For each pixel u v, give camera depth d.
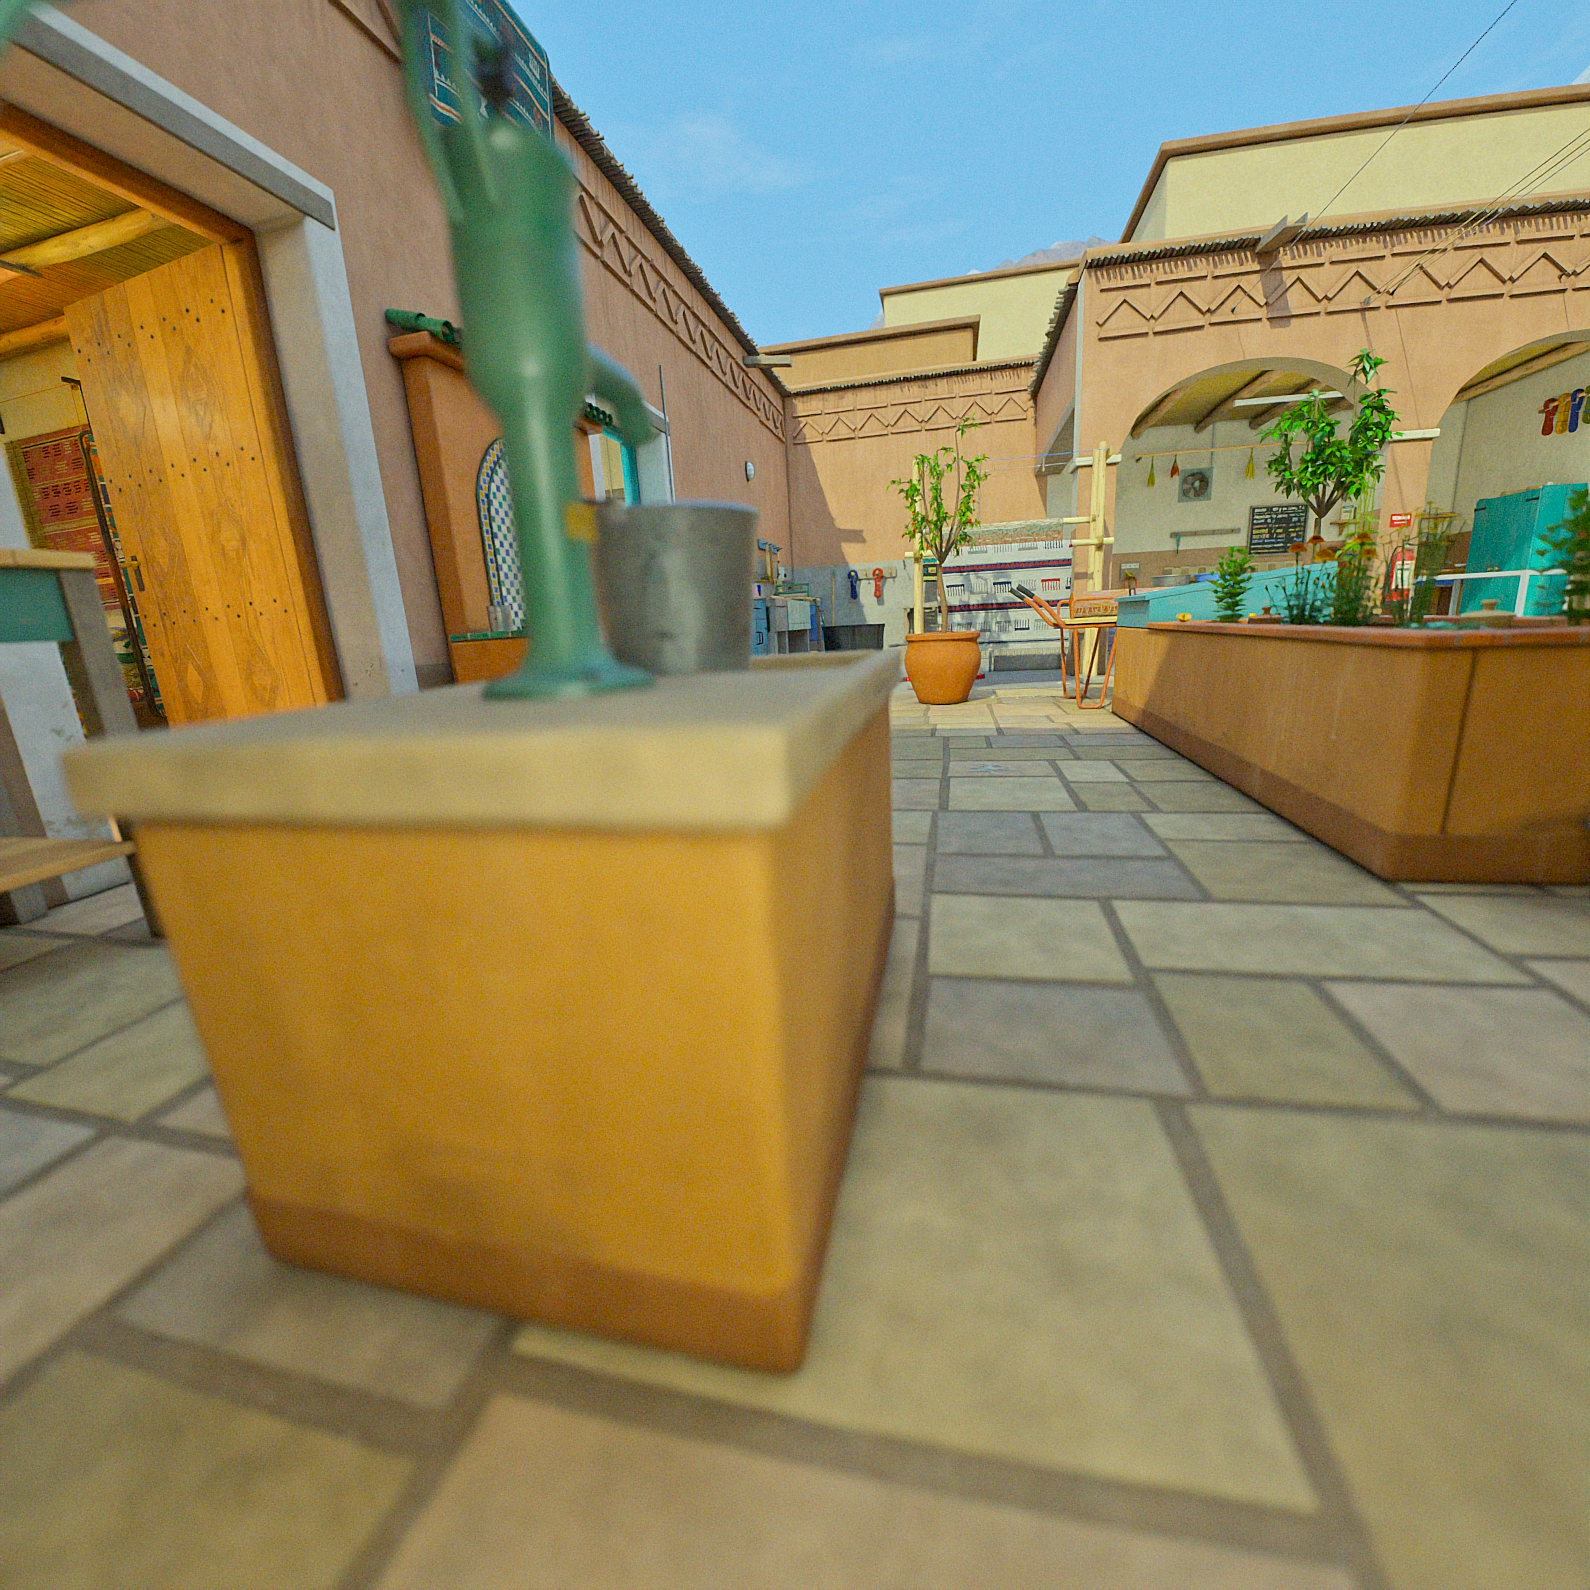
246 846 0.498
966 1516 0.430
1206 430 7.989
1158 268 5.089
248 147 2.079
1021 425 8.421
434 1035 0.504
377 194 2.584
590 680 0.621
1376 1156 0.693
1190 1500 0.432
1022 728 3.432
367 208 2.541
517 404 0.587
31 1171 0.771
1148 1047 0.899
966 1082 0.860
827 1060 0.619
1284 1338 0.528
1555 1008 0.911
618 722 0.423
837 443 8.958
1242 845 1.621
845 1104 0.708
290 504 2.544
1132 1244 0.617
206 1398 0.520
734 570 0.876
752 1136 0.461
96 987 1.222
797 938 0.496
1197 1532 0.415
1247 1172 0.687
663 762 0.380
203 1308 0.597
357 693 2.760
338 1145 0.566
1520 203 4.435
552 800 0.403
